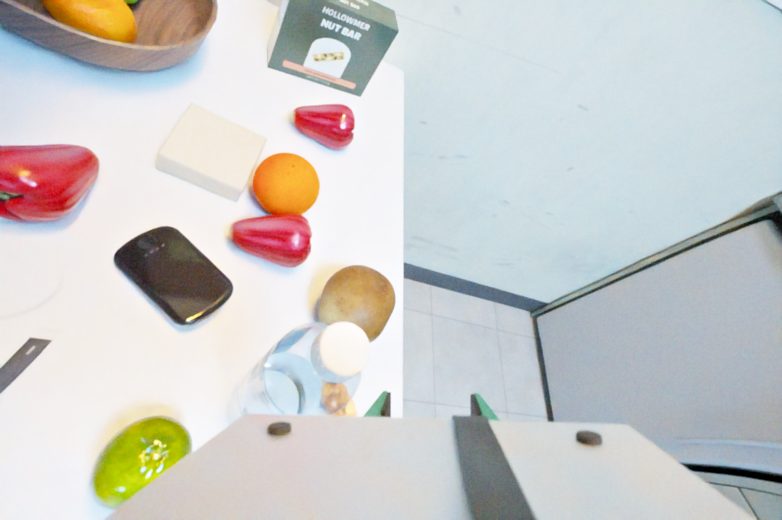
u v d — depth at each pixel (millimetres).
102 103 466
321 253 520
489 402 1471
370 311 437
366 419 118
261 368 290
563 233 1273
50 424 336
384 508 73
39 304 363
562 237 1292
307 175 473
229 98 555
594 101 854
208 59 566
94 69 480
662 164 1013
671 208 1164
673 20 720
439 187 1087
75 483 329
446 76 805
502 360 1588
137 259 400
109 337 373
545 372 1674
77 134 439
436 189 1094
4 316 352
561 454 96
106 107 466
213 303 409
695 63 788
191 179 469
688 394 1167
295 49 594
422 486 80
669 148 968
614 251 1364
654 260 1361
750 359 1080
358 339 257
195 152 465
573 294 1610
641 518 72
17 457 325
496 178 1057
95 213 412
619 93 838
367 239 567
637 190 1097
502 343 1627
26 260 373
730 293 1144
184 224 451
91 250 396
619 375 1349
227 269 453
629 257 1397
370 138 659
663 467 91
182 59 496
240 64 591
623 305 1400
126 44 431
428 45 751
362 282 450
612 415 1336
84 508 327
